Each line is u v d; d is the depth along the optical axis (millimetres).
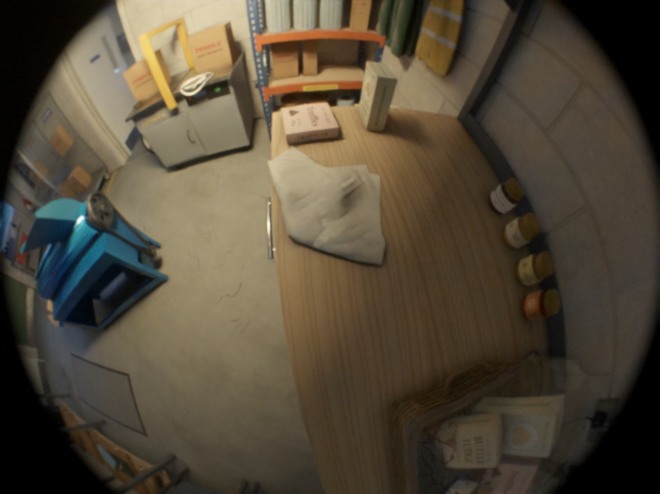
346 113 535
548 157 313
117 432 514
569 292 289
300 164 447
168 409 814
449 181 463
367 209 409
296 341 318
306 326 328
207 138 1303
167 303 1116
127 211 1353
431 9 378
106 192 1430
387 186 440
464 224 419
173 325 1067
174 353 995
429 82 720
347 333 327
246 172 1533
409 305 349
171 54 807
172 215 1362
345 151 471
